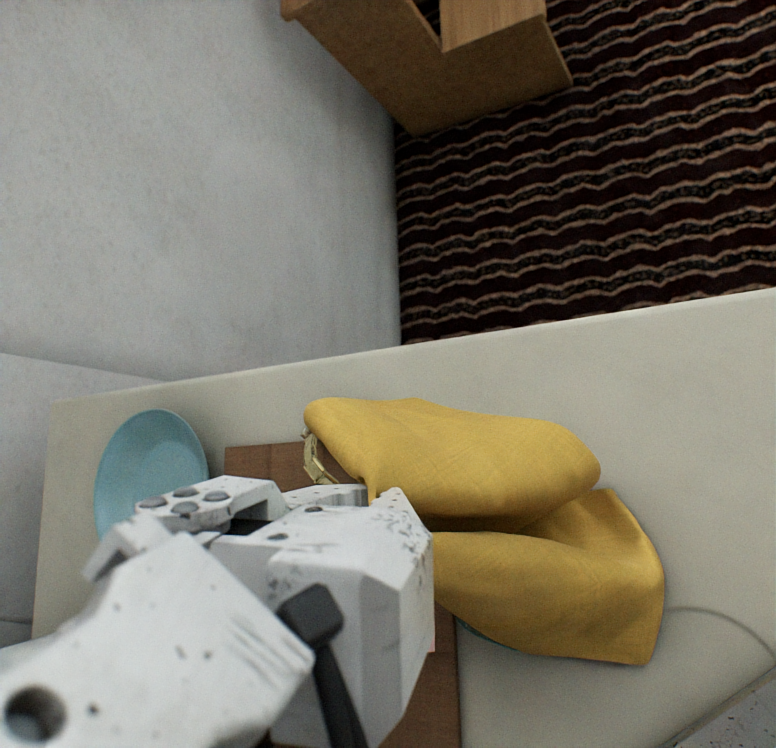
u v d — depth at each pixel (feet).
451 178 4.521
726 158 3.644
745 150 3.602
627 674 0.988
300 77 3.800
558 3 4.333
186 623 0.287
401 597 0.394
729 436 0.973
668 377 1.029
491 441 0.831
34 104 2.268
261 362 3.169
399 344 4.485
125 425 1.550
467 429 0.868
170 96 2.852
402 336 4.506
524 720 1.051
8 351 2.078
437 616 1.138
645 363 1.050
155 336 2.611
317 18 3.526
